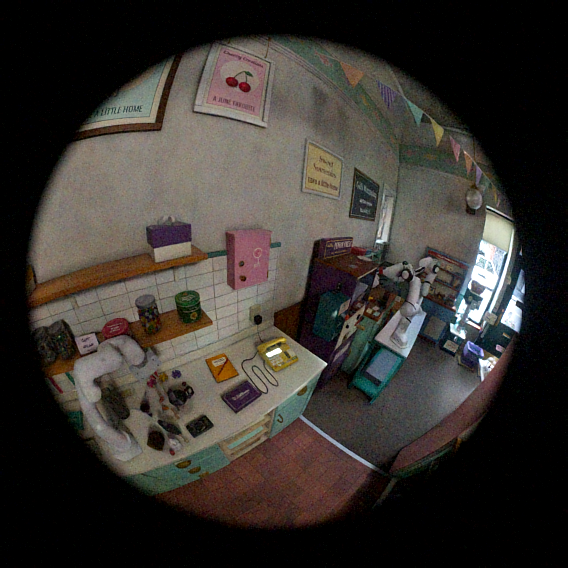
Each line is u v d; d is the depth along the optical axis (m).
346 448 1.156
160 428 0.586
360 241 2.151
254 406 0.823
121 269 0.505
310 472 0.962
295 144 0.972
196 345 1.047
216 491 0.725
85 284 0.387
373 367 1.844
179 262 0.627
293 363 1.131
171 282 0.813
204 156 0.680
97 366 0.347
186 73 0.374
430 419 1.205
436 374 1.826
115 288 0.615
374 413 1.487
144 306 0.621
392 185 2.498
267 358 1.098
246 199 0.931
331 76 0.829
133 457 0.382
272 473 0.957
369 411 1.522
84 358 0.323
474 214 1.607
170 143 0.547
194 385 0.884
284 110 0.800
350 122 1.217
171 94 0.410
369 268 1.320
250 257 0.986
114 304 0.628
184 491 0.643
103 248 0.530
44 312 0.339
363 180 1.699
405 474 0.609
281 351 1.161
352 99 1.100
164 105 0.415
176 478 0.553
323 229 1.506
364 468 0.916
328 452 1.141
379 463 0.925
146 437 0.511
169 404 0.730
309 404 1.670
